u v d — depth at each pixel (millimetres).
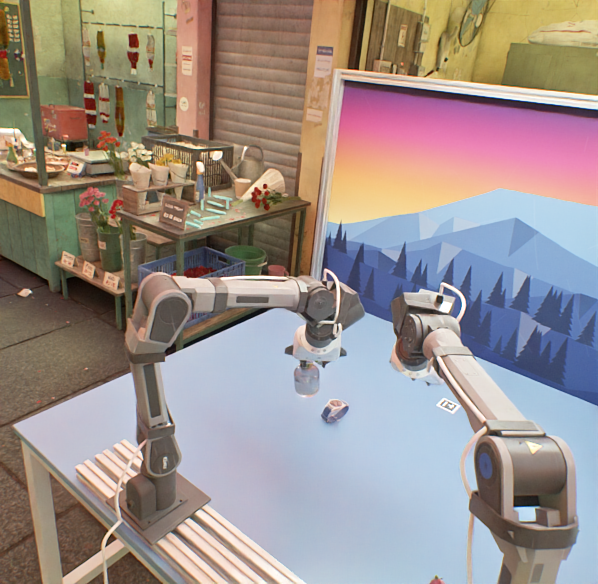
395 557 938
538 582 510
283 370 1472
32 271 3615
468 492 556
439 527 1010
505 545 524
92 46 6486
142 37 5909
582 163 1326
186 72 3771
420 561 935
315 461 1145
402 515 1029
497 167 1459
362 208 1773
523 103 1374
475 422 603
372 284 1830
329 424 1269
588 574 944
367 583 885
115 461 1047
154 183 2832
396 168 1654
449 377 641
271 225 3907
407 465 1162
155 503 922
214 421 1238
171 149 3346
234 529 923
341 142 1755
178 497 963
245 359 1507
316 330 968
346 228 1836
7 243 3730
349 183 1779
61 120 6529
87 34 6122
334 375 1474
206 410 1273
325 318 978
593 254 1366
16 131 4235
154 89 6025
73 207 3443
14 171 3531
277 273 3515
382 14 3243
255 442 1184
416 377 894
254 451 1156
